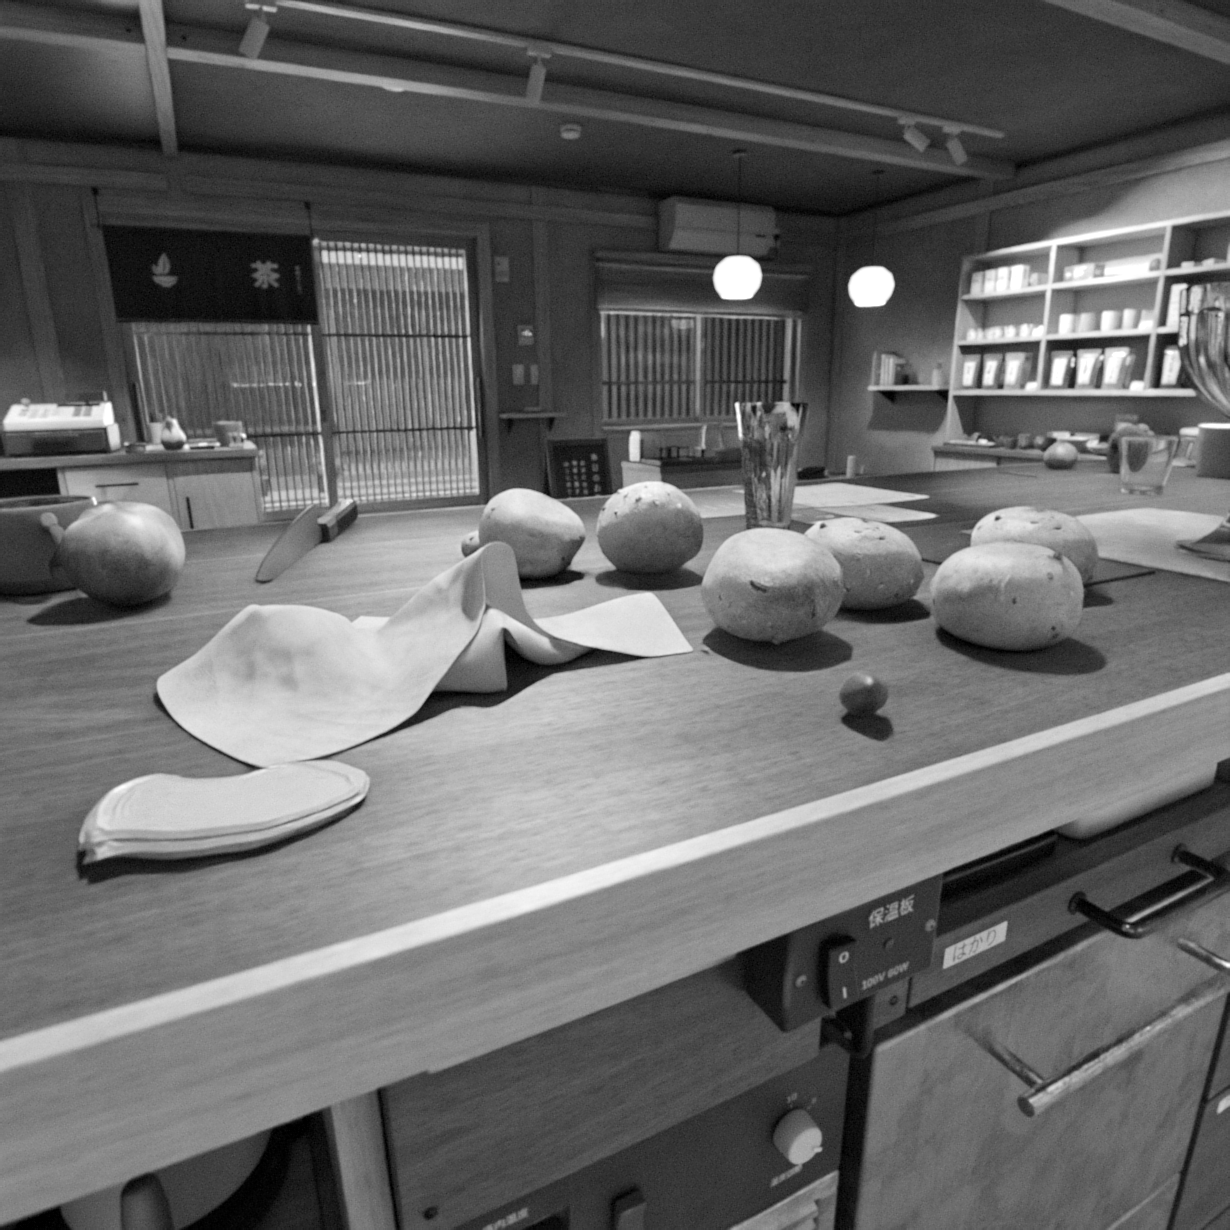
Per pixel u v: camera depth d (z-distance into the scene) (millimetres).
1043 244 4189
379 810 313
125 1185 472
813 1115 420
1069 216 4278
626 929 271
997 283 4516
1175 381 3734
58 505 662
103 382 4025
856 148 3984
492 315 4831
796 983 330
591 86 3302
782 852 297
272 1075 224
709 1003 354
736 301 5520
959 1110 477
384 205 4409
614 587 663
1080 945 498
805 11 2653
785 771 340
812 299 5859
